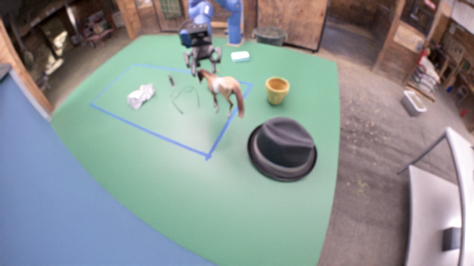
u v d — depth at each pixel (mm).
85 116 798
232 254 418
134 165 602
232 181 558
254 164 575
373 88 2168
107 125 739
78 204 200
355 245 994
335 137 643
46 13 2517
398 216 1044
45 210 98
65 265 60
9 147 97
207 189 544
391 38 1790
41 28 3009
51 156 285
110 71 1093
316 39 2524
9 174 69
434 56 2884
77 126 753
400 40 1703
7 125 121
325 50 2857
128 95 871
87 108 842
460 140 568
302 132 528
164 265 210
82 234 128
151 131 700
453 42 1692
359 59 2737
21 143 149
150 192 537
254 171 577
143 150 643
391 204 1134
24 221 53
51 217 99
